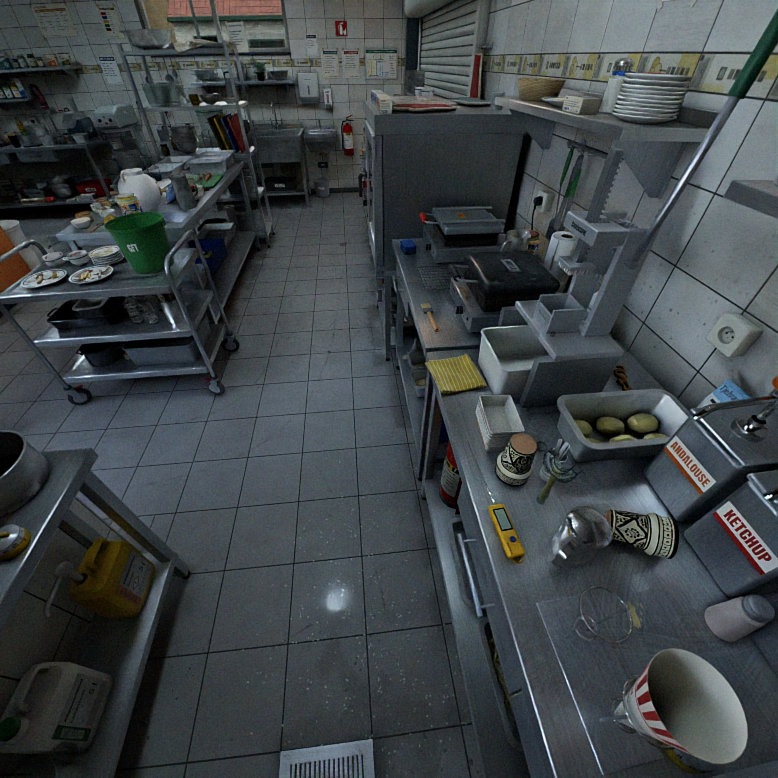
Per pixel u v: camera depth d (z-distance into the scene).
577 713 0.538
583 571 0.694
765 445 0.637
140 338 1.978
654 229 0.731
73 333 1.975
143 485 1.841
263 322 2.970
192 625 1.382
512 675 0.678
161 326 2.022
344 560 1.571
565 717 0.535
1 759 0.897
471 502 0.814
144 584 1.269
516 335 1.125
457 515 1.517
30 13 4.019
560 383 0.958
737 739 0.367
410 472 1.906
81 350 2.151
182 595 1.461
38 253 3.765
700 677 0.421
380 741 1.142
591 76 1.298
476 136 1.688
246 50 4.510
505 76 1.975
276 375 2.480
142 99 4.714
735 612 0.571
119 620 1.220
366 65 4.748
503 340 1.131
